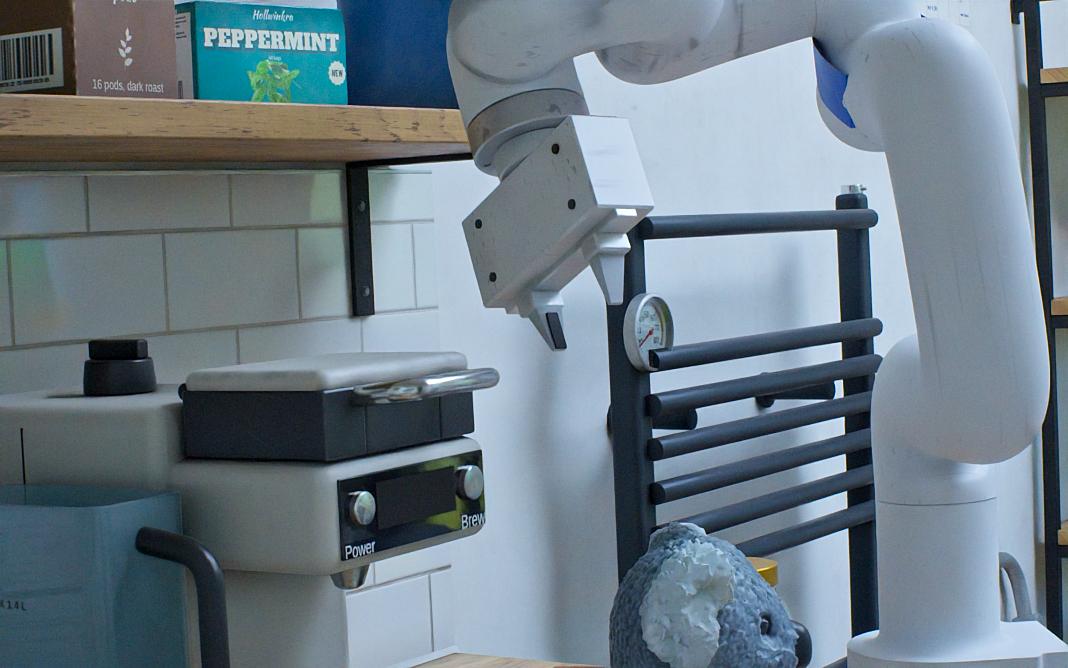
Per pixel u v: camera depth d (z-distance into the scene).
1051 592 2.945
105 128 1.141
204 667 0.964
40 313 1.378
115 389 1.135
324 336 1.626
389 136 1.356
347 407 1.011
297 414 1.004
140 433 1.044
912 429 1.259
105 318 1.428
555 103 1.235
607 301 1.192
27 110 1.093
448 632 1.753
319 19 1.427
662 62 1.265
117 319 1.438
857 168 2.477
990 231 1.185
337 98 1.439
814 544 2.359
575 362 1.944
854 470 2.220
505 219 1.253
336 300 1.639
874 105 1.208
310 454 1.001
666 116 2.096
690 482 1.908
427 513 1.059
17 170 1.362
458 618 1.781
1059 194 3.086
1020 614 2.838
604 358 1.987
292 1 1.615
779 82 2.309
